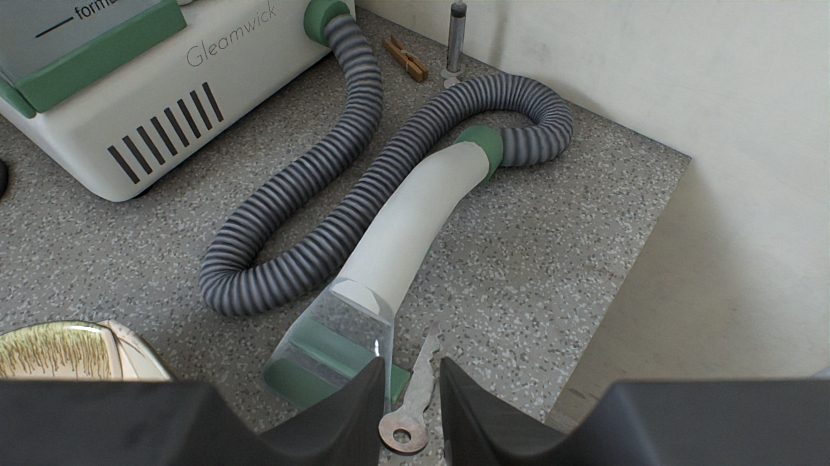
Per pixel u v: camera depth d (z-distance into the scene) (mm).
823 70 303
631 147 412
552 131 378
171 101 341
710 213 435
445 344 314
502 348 313
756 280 454
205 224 369
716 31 328
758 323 491
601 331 694
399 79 464
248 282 305
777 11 297
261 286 305
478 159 334
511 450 59
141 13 296
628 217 371
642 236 361
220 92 374
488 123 429
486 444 70
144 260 351
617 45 380
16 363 259
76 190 388
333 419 80
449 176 291
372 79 395
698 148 398
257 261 350
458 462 98
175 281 341
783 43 307
